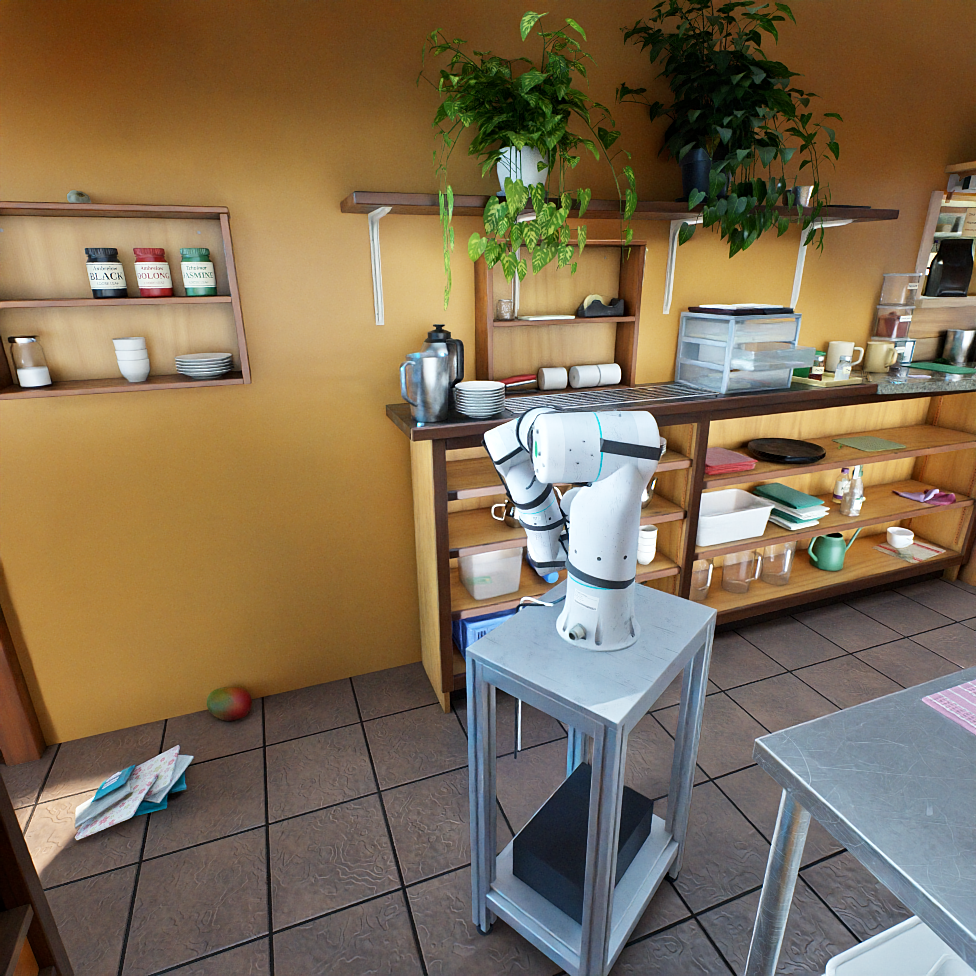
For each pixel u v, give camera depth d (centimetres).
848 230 236.1
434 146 174.4
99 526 175.1
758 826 159.9
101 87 144.6
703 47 173.5
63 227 149.8
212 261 163.3
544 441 97.4
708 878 146.4
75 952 131.7
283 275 171.2
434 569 188.9
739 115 167.7
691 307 215.6
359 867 150.0
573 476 100.0
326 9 155.2
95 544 176.3
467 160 178.7
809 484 272.0
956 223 629.1
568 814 134.6
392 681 218.3
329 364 183.3
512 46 173.2
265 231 166.2
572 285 202.0
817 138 218.1
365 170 170.1
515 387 206.5
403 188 175.0
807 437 262.2
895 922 136.0
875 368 241.8
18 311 152.0
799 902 140.6
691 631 114.8
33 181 145.6
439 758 183.4
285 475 189.3
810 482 271.8
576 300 204.3
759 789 171.3
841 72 213.0
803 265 231.5
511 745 188.2
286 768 180.3
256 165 160.6
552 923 122.0
